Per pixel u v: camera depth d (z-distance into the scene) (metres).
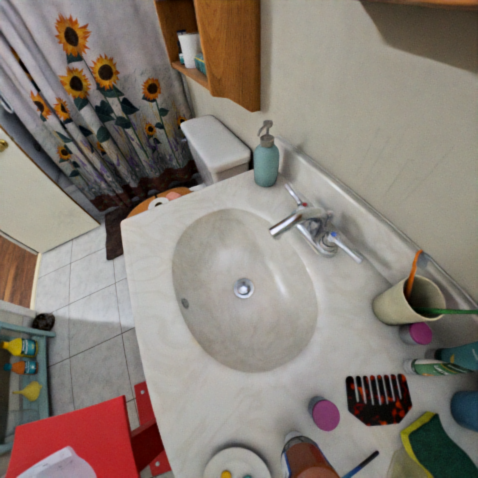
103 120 1.140
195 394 0.278
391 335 0.308
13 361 0.833
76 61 0.865
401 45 0.200
